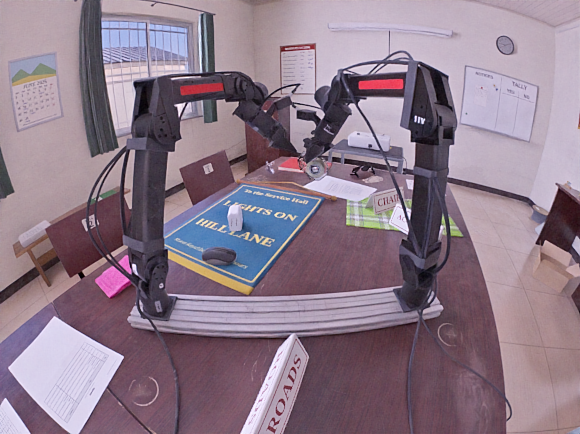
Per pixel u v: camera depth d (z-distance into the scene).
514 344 0.886
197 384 0.336
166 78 0.318
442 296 0.492
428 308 0.434
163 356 0.378
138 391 0.302
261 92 0.561
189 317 0.438
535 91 1.911
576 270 0.979
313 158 0.653
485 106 2.474
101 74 1.545
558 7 0.801
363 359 0.380
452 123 0.316
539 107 1.982
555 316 0.920
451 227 0.761
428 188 0.354
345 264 0.628
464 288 0.503
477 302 0.453
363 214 0.864
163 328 0.426
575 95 1.247
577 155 1.388
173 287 0.551
